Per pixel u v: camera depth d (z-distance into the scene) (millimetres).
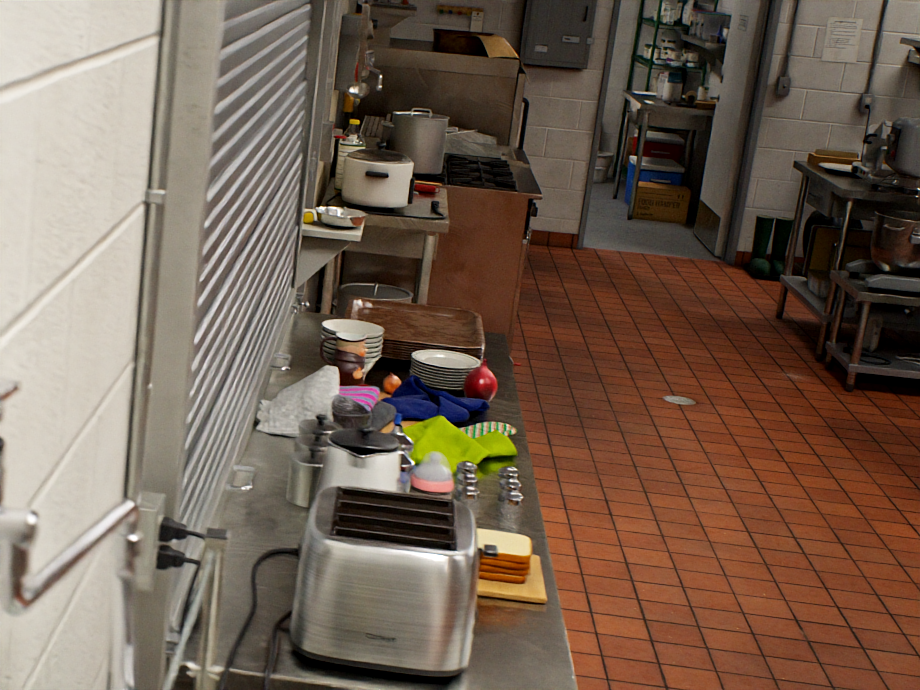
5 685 1540
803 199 9373
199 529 2762
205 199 2191
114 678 1270
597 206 13268
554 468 6474
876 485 6592
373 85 8929
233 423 3206
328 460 2784
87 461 1848
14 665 1572
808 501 6324
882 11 10593
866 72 10707
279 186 3968
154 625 2334
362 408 3446
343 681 2391
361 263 7590
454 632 2399
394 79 8903
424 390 3792
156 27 1965
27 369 1468
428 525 2488
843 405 7771
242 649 2468
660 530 5870
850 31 10654
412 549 2385
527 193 7389
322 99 5982
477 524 3080
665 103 12626
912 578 5601
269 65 3377
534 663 2502
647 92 13469
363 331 4069
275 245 3907
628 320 9210
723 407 7565
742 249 11130
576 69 10984
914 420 7609
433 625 2391
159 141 2019
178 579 2523
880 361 8087
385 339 4156
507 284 7511
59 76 1453
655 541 5755
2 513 1187
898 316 8632
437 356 4054
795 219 9415
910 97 10706
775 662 4833
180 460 2271
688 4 13786
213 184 2594
